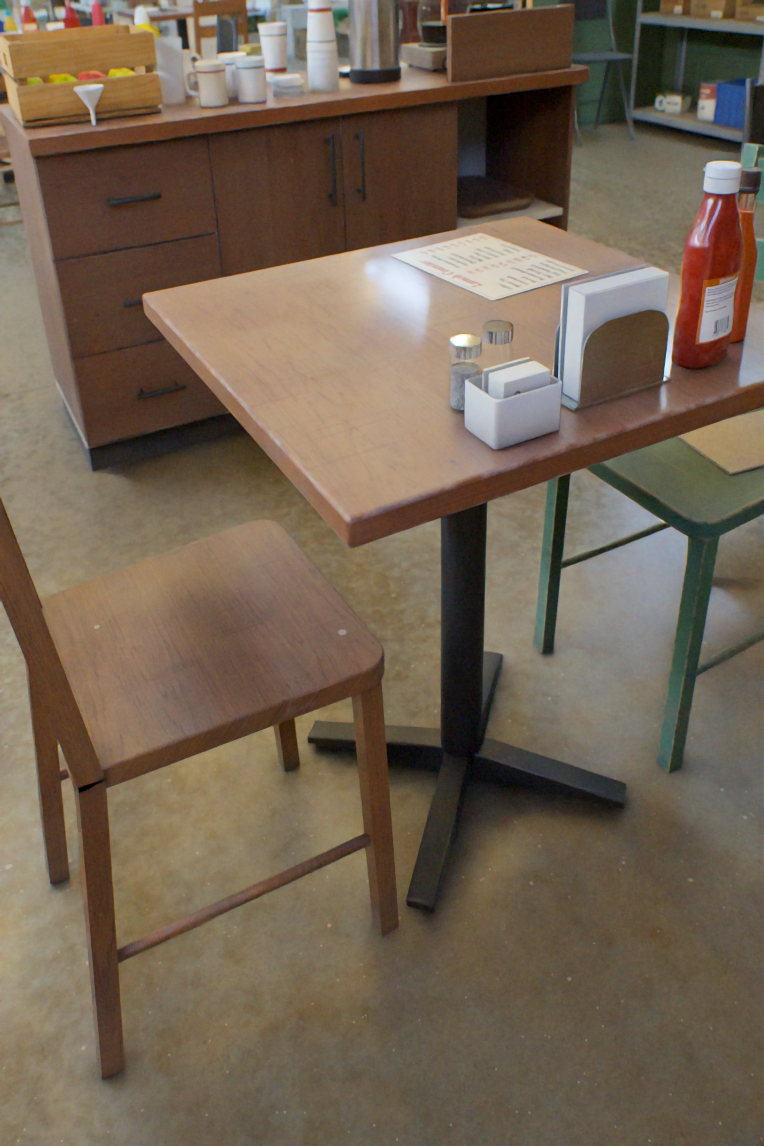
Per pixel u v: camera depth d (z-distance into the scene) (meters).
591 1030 1.309
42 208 2.333
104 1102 1.254
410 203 2.779
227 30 4.757
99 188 2.359
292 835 1.609
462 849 1.571
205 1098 1.253
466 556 1.466
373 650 1.241
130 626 1.303
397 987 1.373
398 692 1.896
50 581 2.270
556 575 1.904
